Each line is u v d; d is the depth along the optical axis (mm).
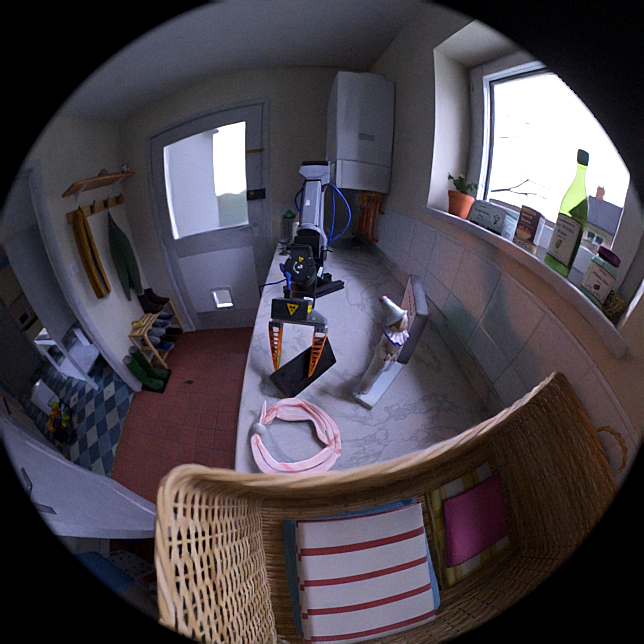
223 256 1399
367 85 376
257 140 843
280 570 112
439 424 336
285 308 328
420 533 130
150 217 994
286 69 434
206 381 1379
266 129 786
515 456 198
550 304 180
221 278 1524
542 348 198
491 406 319
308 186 400
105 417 820
